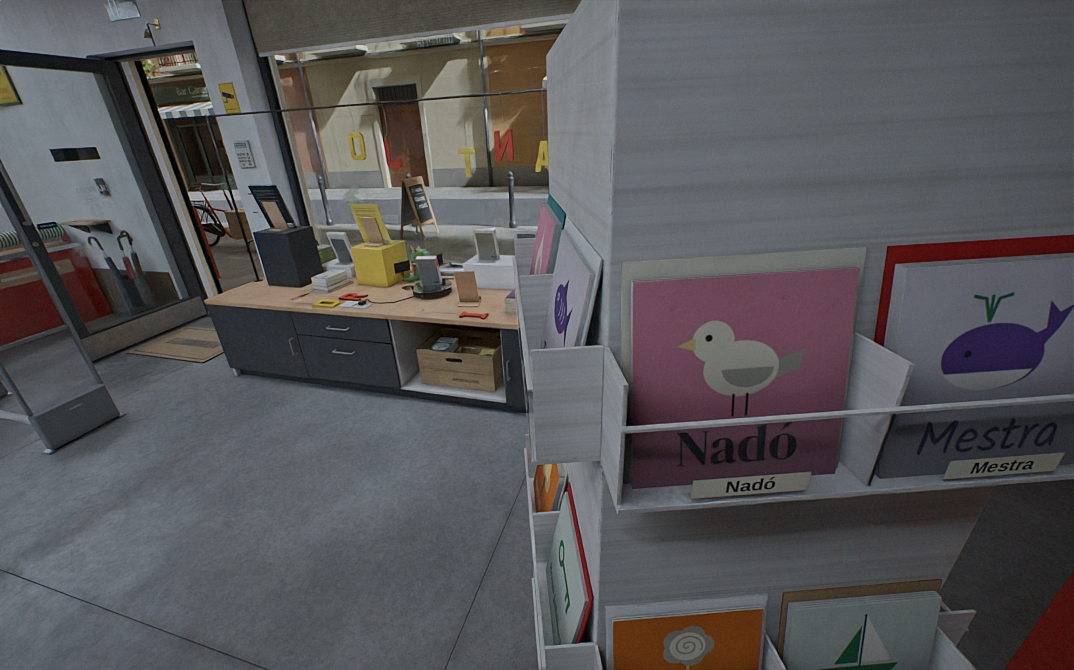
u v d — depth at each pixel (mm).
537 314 425
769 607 388
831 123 224
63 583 1735
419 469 2229
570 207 369
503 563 1722
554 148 450
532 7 2520
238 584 1694
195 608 1615
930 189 241
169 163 4015
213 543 1875
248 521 1975
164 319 4005
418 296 2756
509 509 1966
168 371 3339
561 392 283
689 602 376
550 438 297
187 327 4112
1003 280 251
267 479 2216
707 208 238
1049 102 225
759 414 269
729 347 258
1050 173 240
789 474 258
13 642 1534
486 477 2154
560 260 371
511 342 2382
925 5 204
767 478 258
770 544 353
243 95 3137
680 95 215
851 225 247
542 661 411
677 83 212
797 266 252
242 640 1503
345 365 2819
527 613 1540
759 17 203
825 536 353
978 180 240
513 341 2376
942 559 373
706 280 248
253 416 2733
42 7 3318
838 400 269
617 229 241
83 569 1789
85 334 3460
